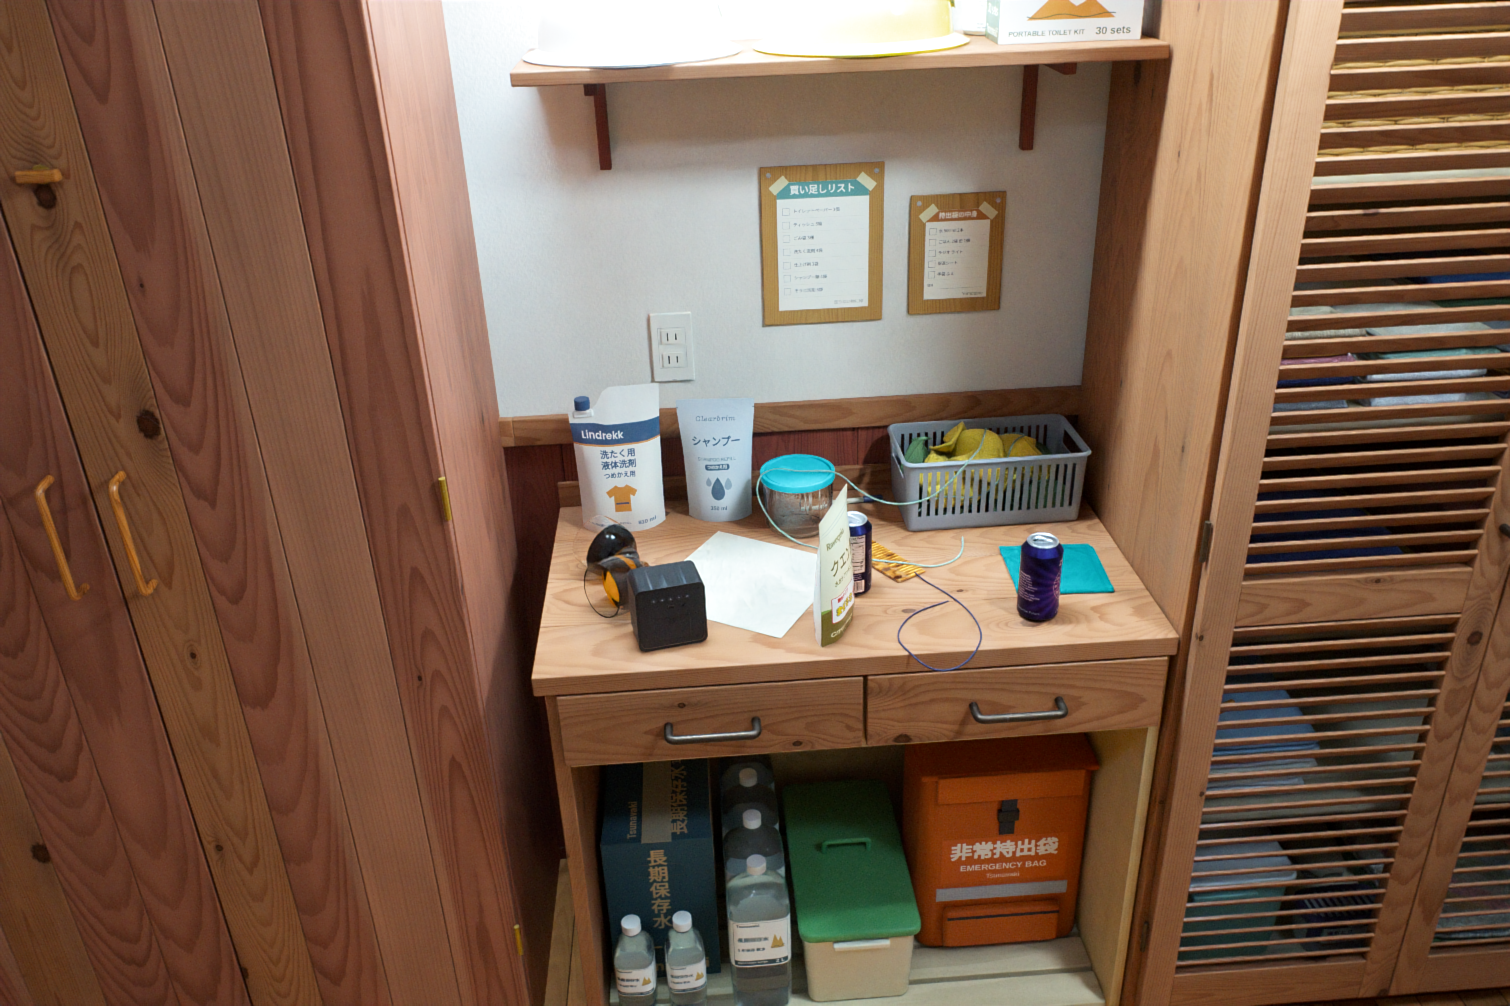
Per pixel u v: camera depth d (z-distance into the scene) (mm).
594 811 2074
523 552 2189
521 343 2020
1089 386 2056
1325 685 1759
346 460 1568
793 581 1886
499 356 2028
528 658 2240
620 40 1588
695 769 2188
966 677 1726
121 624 1655
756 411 2084
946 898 2155
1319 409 1617
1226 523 1610
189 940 1919
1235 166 1466
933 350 2074
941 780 2022
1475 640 1725
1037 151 1933
